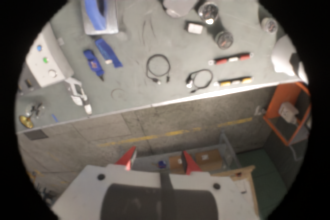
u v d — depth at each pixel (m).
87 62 0.441
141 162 2.173
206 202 0.069
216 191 0.093
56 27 0.348
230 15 0.371
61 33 0.365
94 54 0.426
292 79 0.543
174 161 2.044
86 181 0.088
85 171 0.098
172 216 0.058
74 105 0.559
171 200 0.067
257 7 0.347
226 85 0.531
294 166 1.761
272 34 0.407
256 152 2.621
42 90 0.491
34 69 0.374
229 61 0.478
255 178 2.242
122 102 0.569
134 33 0.395
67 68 0.423
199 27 0.385
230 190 0.094
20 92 0.434
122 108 0.592
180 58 0.461
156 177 0.103
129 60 0.452
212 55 0.460
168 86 0.533
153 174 0.107
